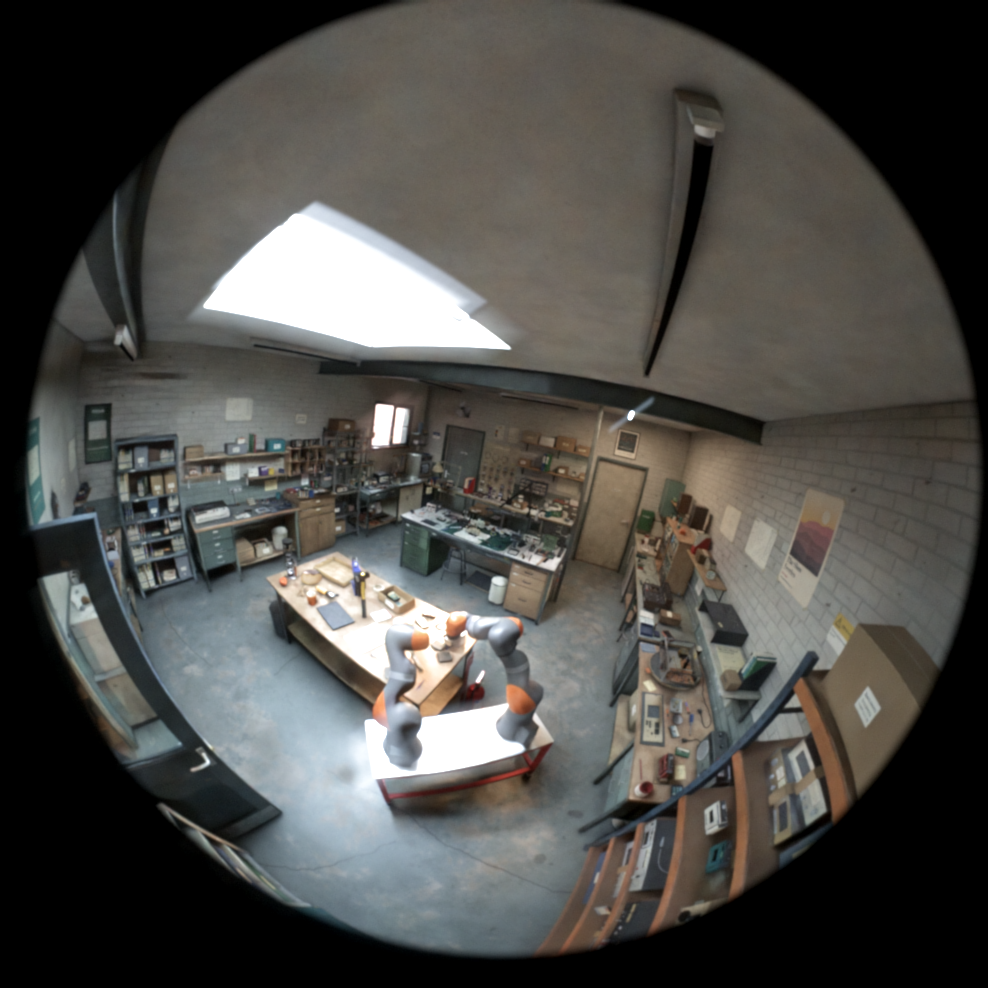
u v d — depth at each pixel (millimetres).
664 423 4460
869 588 444
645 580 3313
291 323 1602
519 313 1203
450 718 1404
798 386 877
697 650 1859
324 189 370
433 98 172
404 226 580
